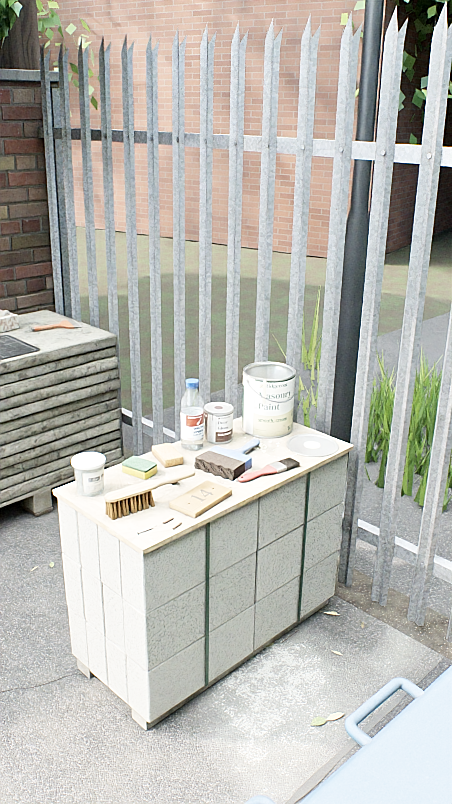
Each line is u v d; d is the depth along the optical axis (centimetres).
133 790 190.0
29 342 310.2
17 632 248.2
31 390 298.2
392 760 84.7
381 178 213.4
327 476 235.8
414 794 79.8
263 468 220.4
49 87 322.4
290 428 247.5
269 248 251.9
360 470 247.8
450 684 96.7
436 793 79.8
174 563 192.8
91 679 228.0
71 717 213.1
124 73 282.6
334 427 359.5
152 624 193.6
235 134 250.0
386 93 204.5
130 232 306.3
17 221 344.7
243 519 209.4
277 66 229.6
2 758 198.4
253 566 220.1
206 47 249.2
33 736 206.1
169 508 199.9
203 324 287.6
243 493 208.5
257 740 206.8
